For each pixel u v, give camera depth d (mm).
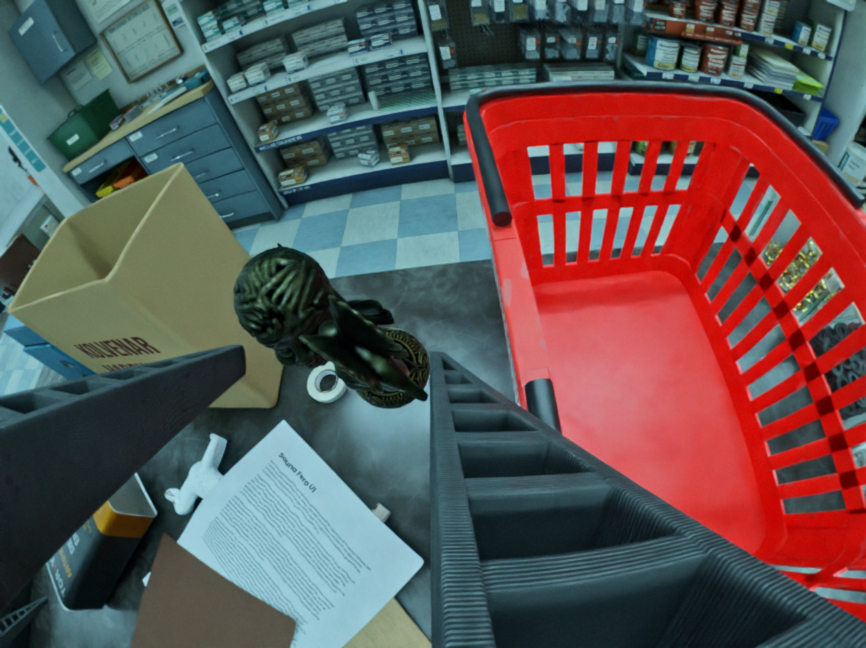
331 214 1972
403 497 328
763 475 251
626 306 393
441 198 1881
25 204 2089
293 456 359
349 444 366
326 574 290
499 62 1628
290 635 256
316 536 312
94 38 1180
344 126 1658
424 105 1598
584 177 320
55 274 291
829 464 241
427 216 1819
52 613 259
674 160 297
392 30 1376
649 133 279
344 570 289
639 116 267
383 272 489
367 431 371
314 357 103
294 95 1660
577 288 418
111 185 1704
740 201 1560
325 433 376
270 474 345
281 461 353
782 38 1029
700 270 405
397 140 1931
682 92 246
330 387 406
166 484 365
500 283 168
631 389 341
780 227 369
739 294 375
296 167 1936
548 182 1827
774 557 196
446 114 1904
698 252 358
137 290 221
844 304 171
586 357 370
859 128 1309
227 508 318
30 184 2490
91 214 301
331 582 285
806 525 186
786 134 205
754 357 329
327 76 1597
